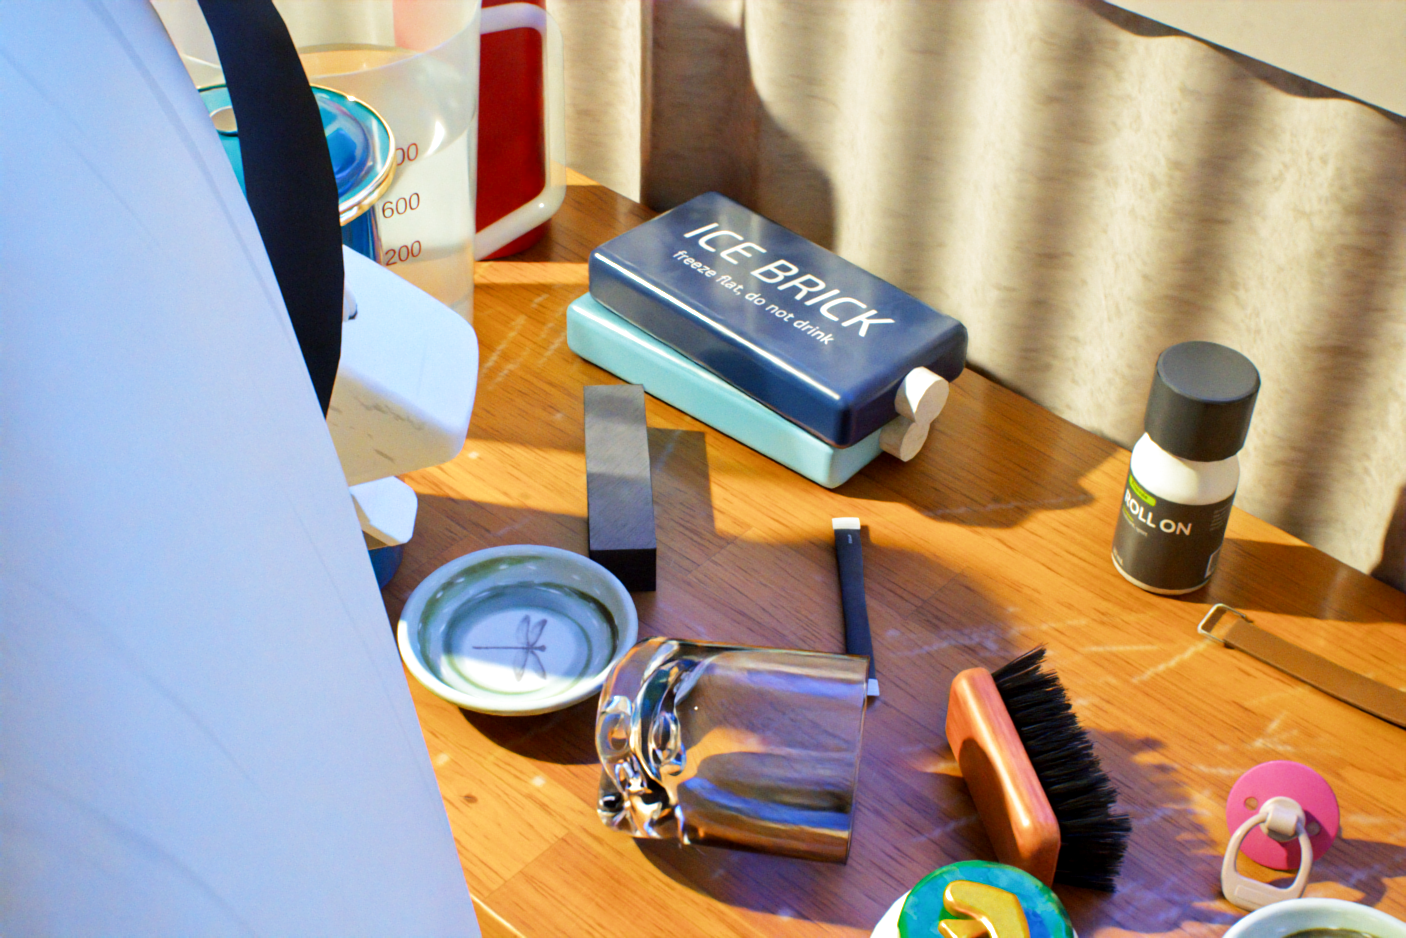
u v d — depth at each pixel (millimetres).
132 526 64
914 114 899
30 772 55
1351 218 759
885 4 874
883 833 708
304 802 64
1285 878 694
